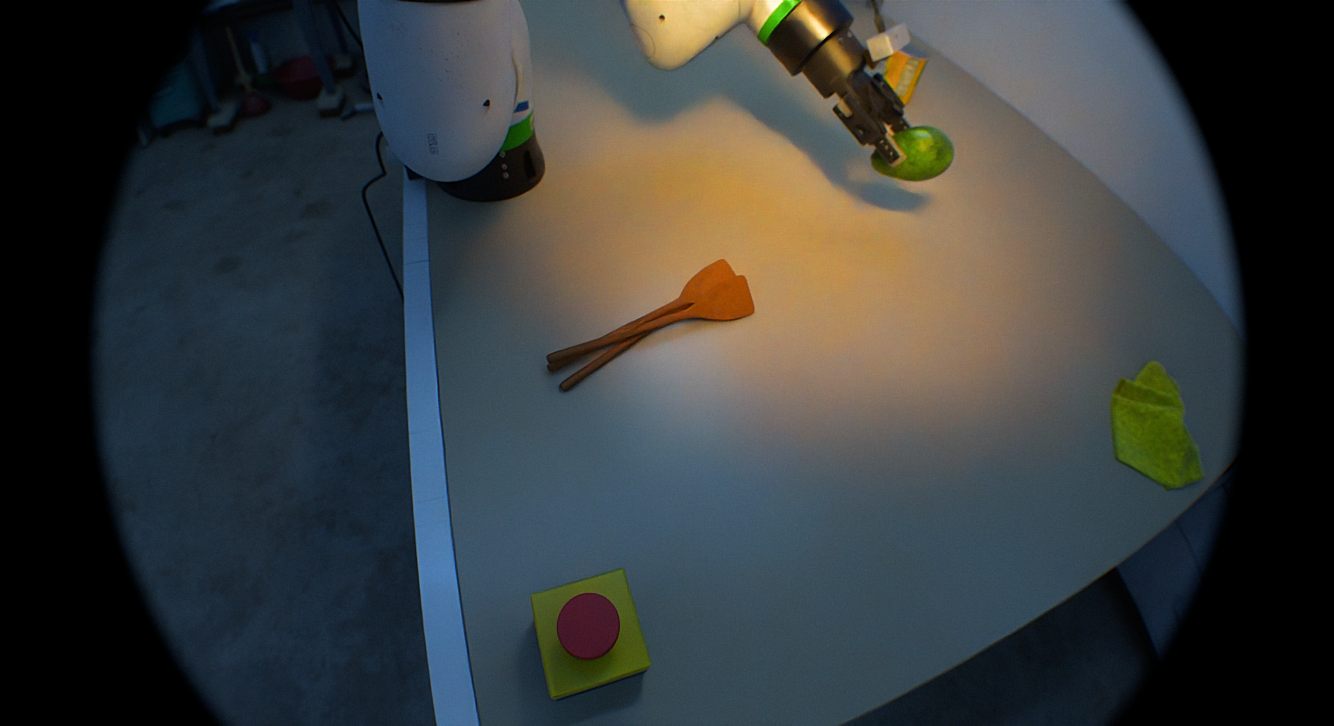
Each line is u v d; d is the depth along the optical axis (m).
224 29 1.920
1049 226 0.807
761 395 0.526
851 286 0.644
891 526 0.455
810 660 0.379
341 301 1.450
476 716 0.333
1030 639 1.088
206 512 1.037
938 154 0.581
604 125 0.809
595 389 0.506
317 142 1.920
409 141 0.413
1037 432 0.539
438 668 0.348
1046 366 0.603
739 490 0.459
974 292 0.670
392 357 1.357
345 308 1.436
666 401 0.507
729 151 0.804
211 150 1.839
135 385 1.188
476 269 0.585
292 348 1.332
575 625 0.308
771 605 0.402
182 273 1.441
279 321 1.380
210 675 0.839
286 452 1.156
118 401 1.150
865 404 0.534
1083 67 0.929
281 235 1.586
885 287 0.651
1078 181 0.935
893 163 0.601
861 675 0.376
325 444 1.183
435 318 0.536
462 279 0.574
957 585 0.426
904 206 0.773
